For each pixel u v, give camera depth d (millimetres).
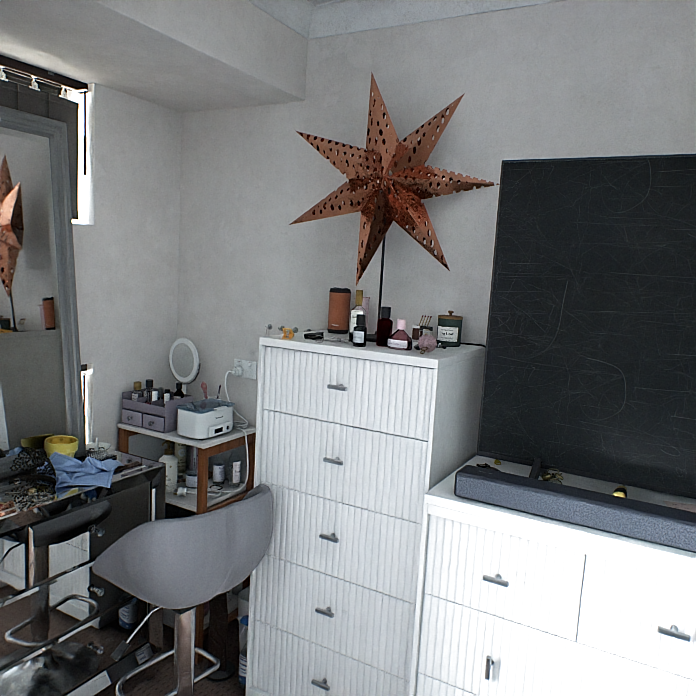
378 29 2144
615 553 1407
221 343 2609
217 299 2599
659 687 1397
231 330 2576
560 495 1475
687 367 1508
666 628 1358
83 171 2230
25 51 1923
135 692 2202
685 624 1362
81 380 2194
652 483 1568
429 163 2094
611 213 1562
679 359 1515
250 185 2467
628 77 1780
